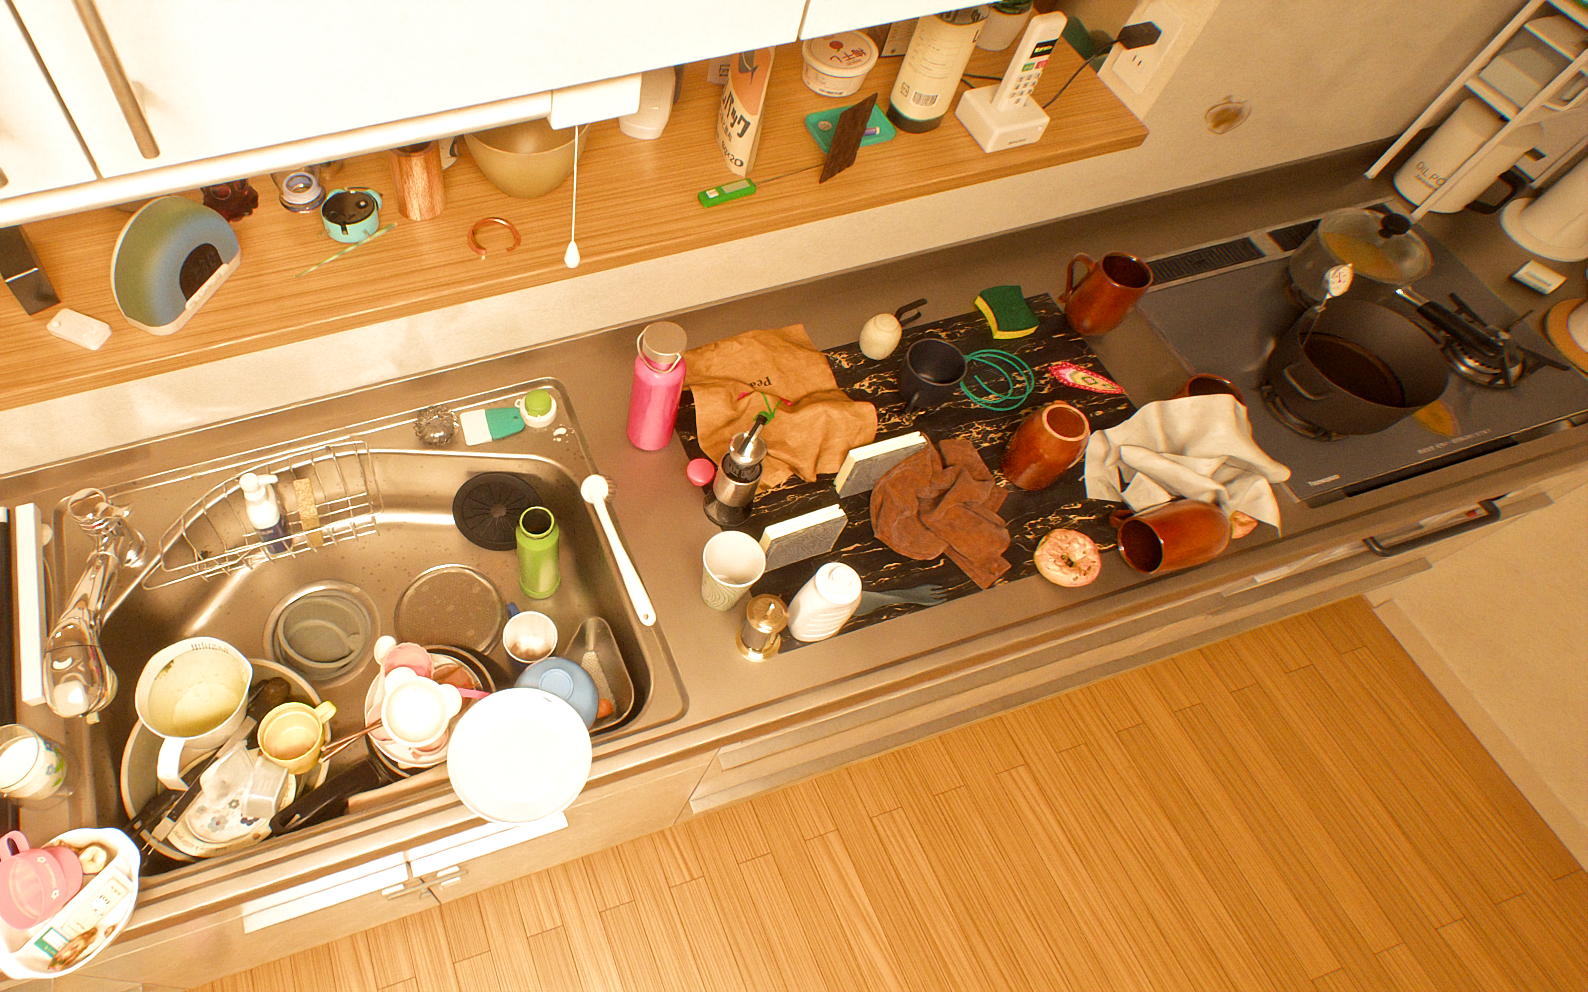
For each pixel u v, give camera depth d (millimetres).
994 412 1438
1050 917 1867
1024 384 1465
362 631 1468
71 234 1294
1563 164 1656
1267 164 1651
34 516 1296
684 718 1195
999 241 1577
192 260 1175
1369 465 1386
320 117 584
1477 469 1398
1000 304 1511
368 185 1349
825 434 1356
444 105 604
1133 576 1303
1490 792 2000
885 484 1338
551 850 1641
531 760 1158
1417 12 1422
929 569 1302
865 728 1583
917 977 1811
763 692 1213
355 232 1266
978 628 1261
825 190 1353
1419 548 1646
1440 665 2094
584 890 1883
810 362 1464
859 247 1487
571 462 1405
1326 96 1533
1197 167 1591
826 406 1343
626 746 1176
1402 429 1420
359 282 1255
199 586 1439
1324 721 2074
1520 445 1421
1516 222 1649
